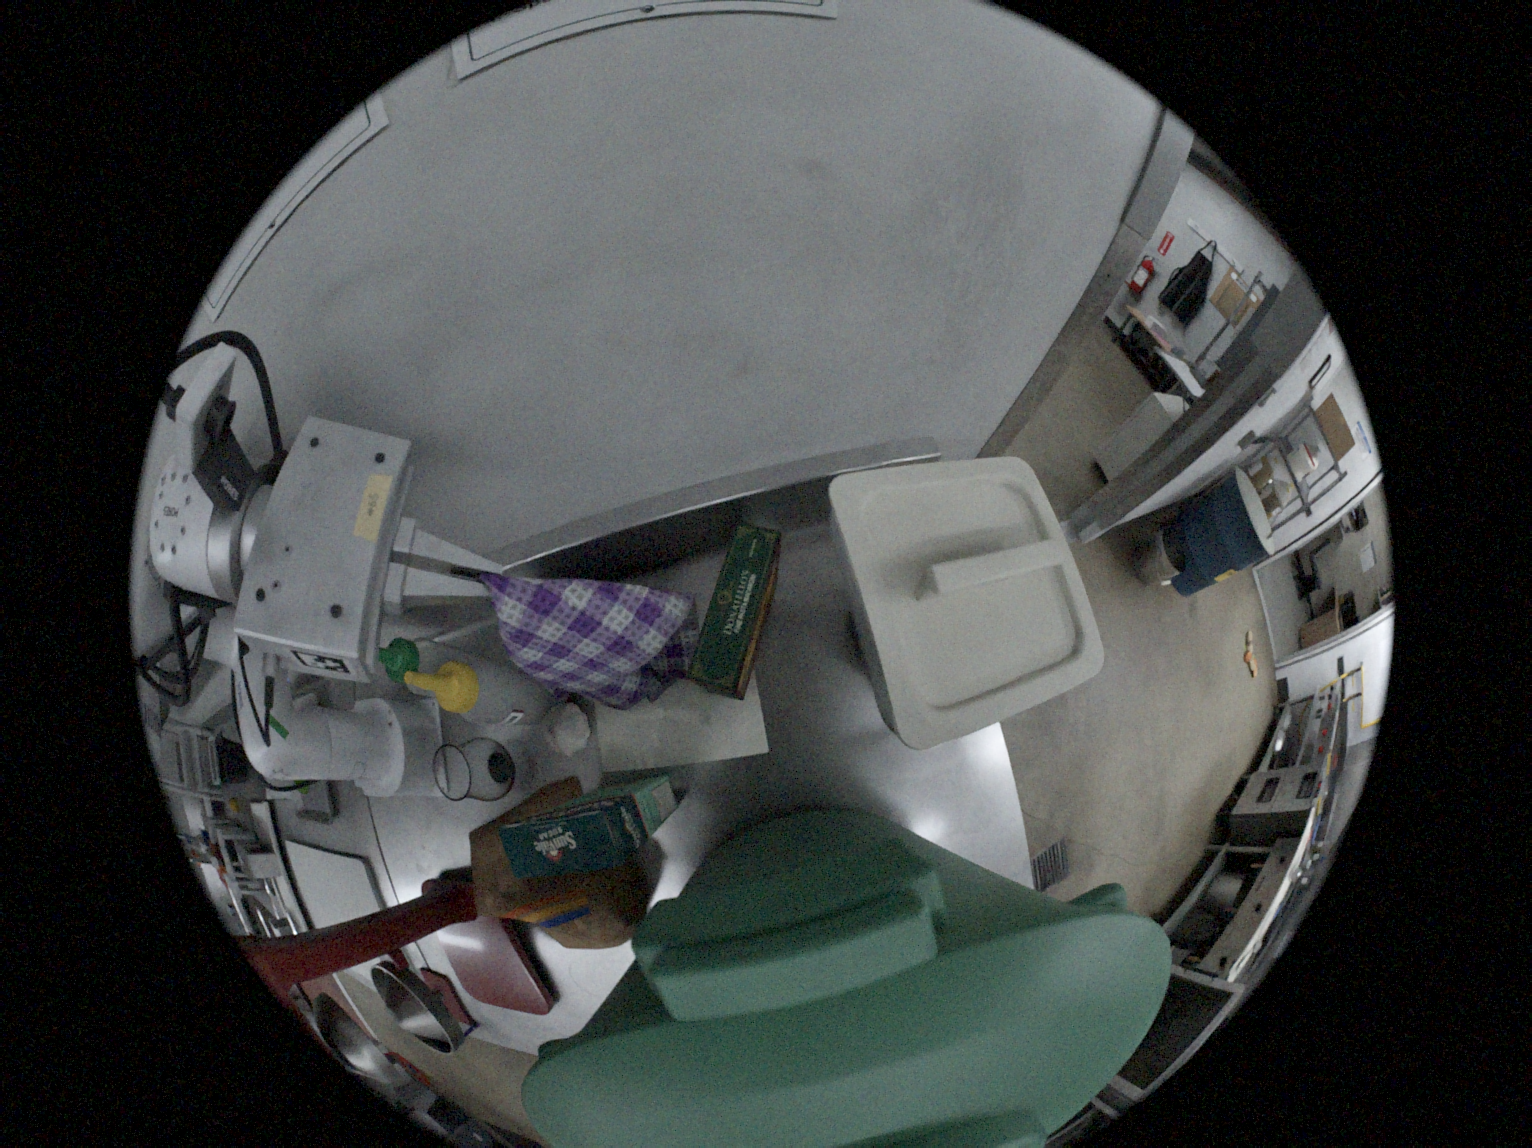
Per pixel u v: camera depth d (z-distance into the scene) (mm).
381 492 129
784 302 199
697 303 185
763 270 173
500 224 95
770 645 413
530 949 289
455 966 240
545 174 82
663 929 91
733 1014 64
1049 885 1000
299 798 294
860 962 70
